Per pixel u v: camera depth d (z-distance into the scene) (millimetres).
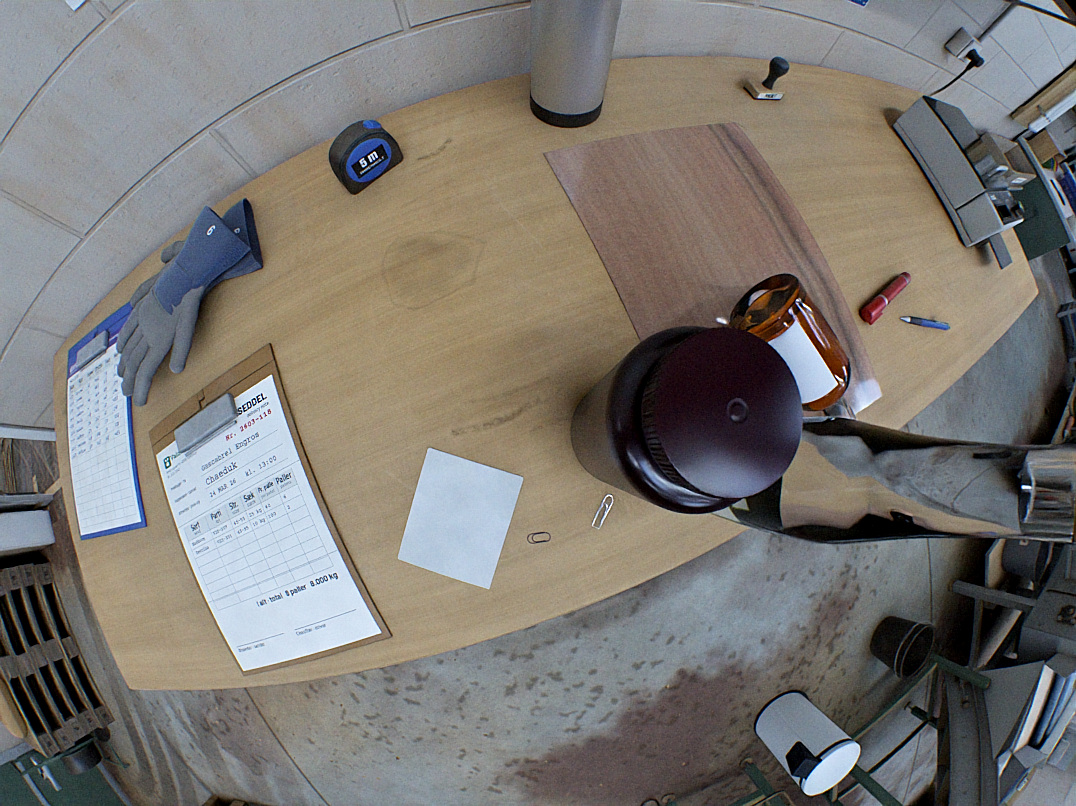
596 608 1182
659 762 1114
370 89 334
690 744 1122
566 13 214
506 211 355
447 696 1146
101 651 1093
